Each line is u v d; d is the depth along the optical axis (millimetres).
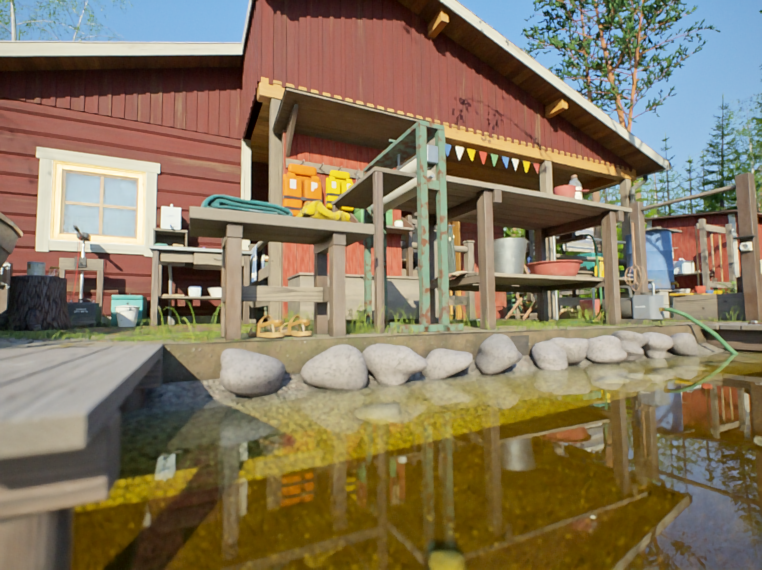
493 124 5318
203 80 5145
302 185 3848
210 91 5174
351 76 4426
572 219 2923
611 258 2655
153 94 4878
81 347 1111
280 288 1584
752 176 3221
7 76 4260
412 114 4752
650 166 6494
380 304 1802
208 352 1261
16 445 312
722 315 3453
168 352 1210
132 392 1050
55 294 3125
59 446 323
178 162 4941
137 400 1058
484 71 5309
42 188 4314
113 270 4566
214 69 5214
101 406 386
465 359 1475
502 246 2593
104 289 4517
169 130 4921
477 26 4781
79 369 619
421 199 1895
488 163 6227
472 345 1725
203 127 5107
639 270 3918
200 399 1159
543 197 2364
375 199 1834
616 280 2647
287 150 3835
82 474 402
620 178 6550
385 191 2145
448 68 5026
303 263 3886
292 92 3445
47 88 4416
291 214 1532
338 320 1545
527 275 2404
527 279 2542
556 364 1692
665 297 5573
